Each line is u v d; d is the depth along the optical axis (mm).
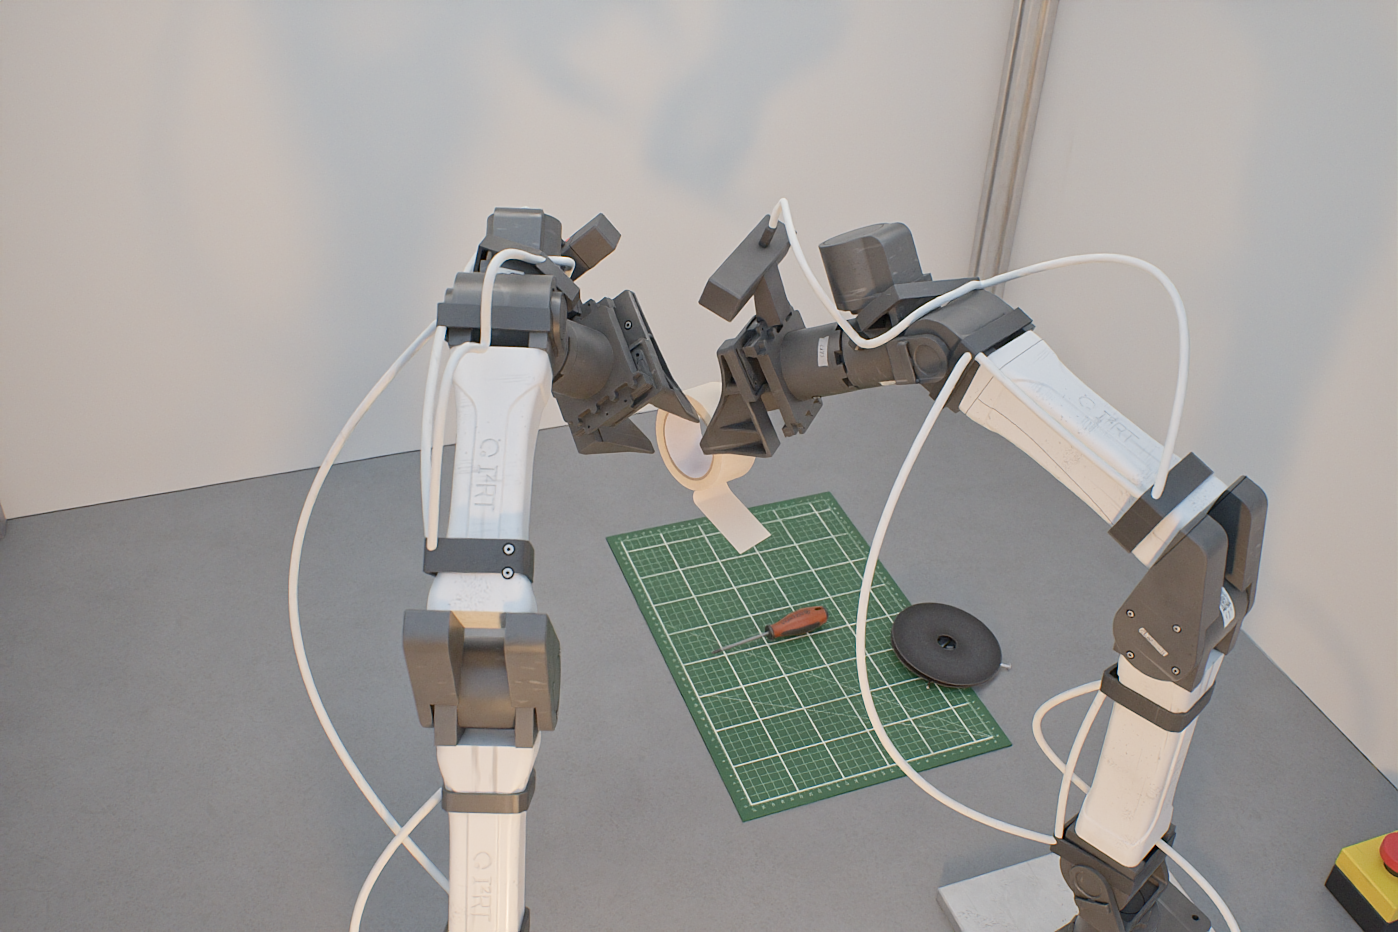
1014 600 1539
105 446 1572
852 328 1006
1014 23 1664
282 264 1520
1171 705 943
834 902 1196
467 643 890
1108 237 1623
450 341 881
